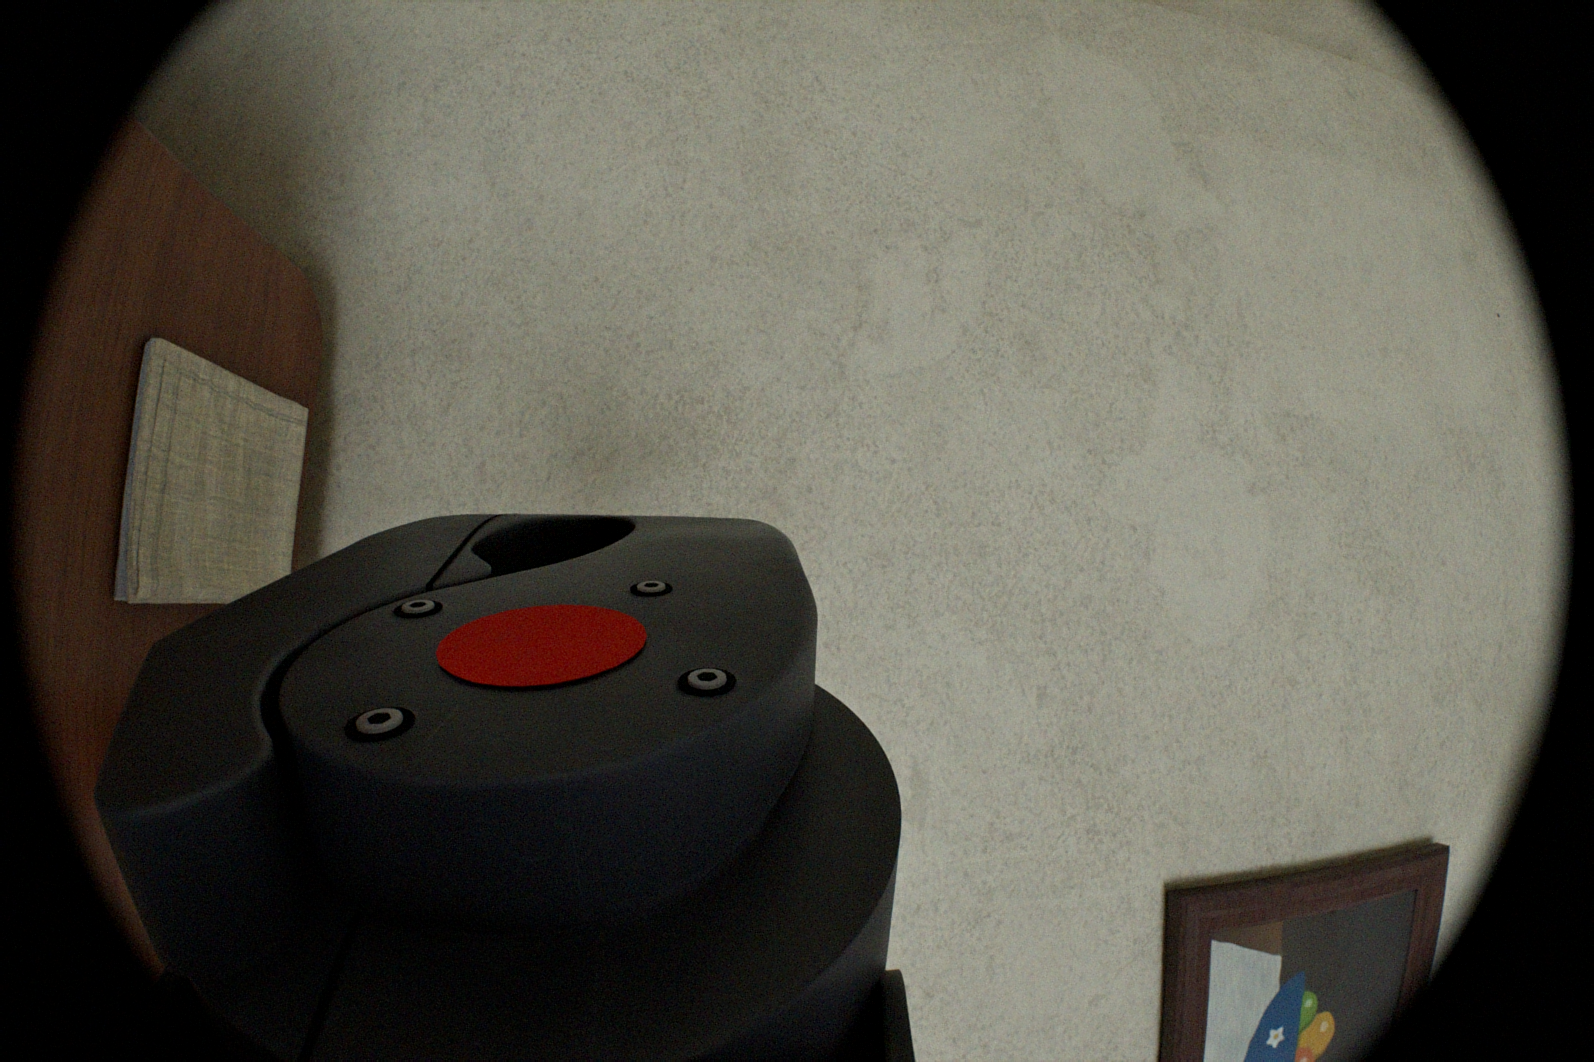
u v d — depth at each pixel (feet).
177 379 1.052
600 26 1.863
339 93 1.770
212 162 1.711
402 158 1.756
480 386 1.686
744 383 1.744
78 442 0.863
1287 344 1.904
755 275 1.788
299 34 1.790
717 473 1.705
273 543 1.336
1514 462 1.941
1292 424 1.867
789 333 1.773
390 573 0.251
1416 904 1.646
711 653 0.193
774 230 1.811
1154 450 1.814
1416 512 1.869
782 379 1.754
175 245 1.042
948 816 1.633
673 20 1.885
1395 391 1.921
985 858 1.626
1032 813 1.651
